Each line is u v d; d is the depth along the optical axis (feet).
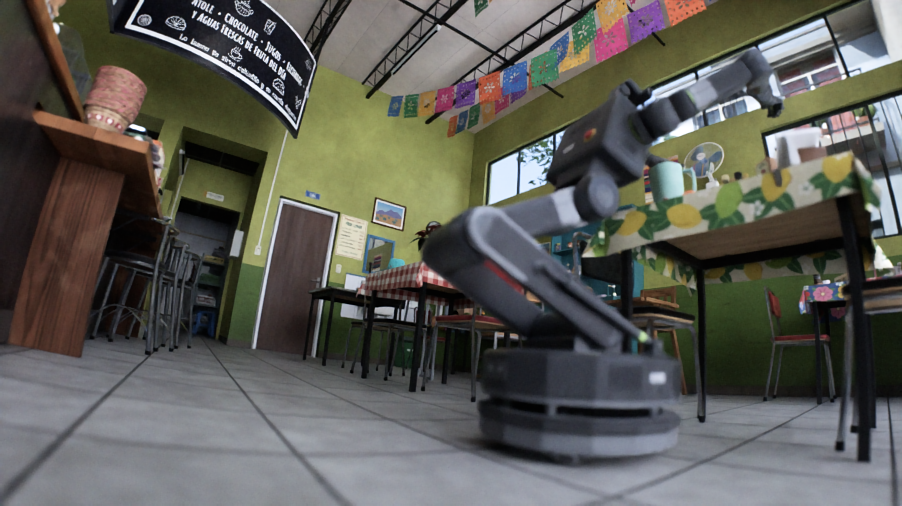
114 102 3.724
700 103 3.274
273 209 17.021
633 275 13.180
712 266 5.577
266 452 2.166
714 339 10.949
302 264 17.680
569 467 2.574
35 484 0.989
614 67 16.633
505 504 1.802
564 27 14.715
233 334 15.164
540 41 15.657
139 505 1.125
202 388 3.936
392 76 20.061
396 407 4.973
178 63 15.226
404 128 21.858
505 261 2.755
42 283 3.729
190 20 9.444
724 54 12.497
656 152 14.126
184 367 5.380
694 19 13.548
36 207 3.670
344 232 18.840
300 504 1.506
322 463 2.158
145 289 8.509
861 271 3.836
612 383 2.564
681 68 13.774
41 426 1.519
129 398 2.667
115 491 1.165
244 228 18.342
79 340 3.899
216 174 20.329
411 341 18.831
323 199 18.491
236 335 15.228
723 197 3.462
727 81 3.198
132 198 5.505
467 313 17.523
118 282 9.060
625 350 4.127
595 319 2.976
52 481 1.057
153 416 2.353
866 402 2.207
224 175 20.587
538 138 20.108
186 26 9.362
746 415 5.330
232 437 2.330
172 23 9.103
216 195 20.177
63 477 1.118
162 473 1.469
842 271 4.206
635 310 4.769
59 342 3.749
